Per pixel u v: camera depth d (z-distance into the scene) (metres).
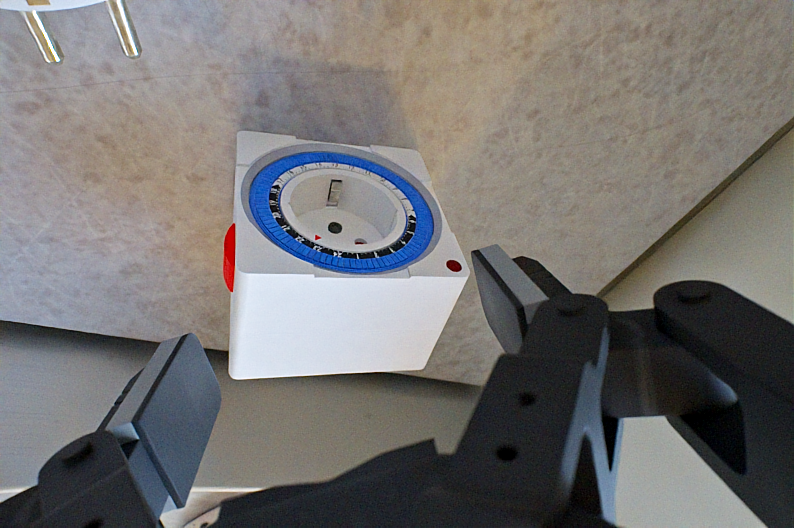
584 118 0.229
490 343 0.344
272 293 0.154
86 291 0.237
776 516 0.069
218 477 0.251
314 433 0.295
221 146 0.200
